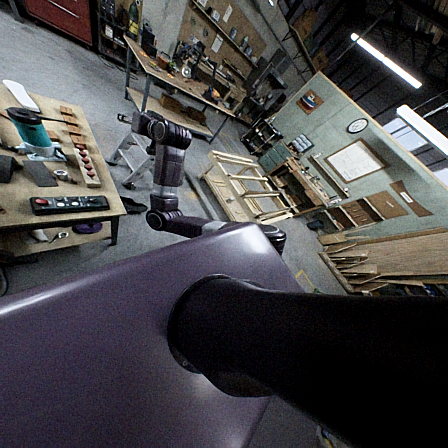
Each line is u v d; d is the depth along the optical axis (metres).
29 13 1.955
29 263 0.907
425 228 2.560
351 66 4.619
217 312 0.075
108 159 1.492
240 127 5.023
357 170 2.975
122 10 2.347
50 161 0.567
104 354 0.078
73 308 0.080
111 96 2.173
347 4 3.282
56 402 0.064
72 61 2.106
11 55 1.613
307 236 3.373
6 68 1.502
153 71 1.640
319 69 4.325
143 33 1.699
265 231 0.295
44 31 2.113
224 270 0.146
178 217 0.447
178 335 0.093
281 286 0.178
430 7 2.046
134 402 0.075
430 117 3.836
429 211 2.480
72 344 0.074
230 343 0.058
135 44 1.765
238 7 2.766
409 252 2.683
